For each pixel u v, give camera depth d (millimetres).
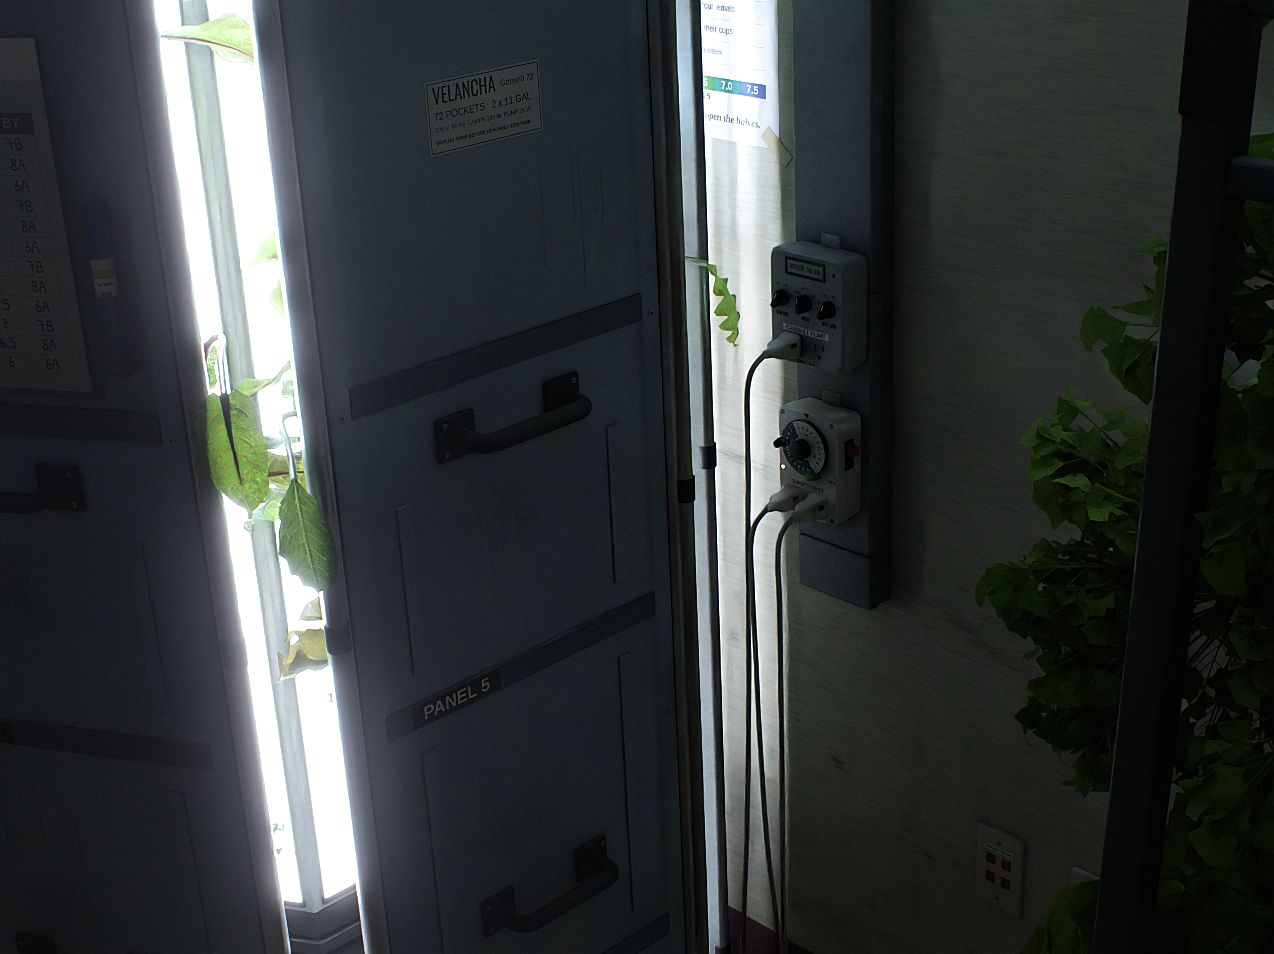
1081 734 1332
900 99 2137
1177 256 1095
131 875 1673
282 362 1905
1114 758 1249
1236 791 1133
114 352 1421
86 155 1395
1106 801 2230
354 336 1489
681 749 1906
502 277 1581
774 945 2788
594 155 1618
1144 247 1183
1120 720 1233
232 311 1855
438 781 1679
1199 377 1111
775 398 2437
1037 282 2074
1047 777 2288
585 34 1576
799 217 2246
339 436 1500
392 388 1526
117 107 1368
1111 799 1260
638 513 1775
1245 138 1061
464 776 1703
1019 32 1991
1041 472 1335
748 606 2335
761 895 2781
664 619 1837
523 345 1614
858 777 2543
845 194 2181
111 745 1615
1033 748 2291
